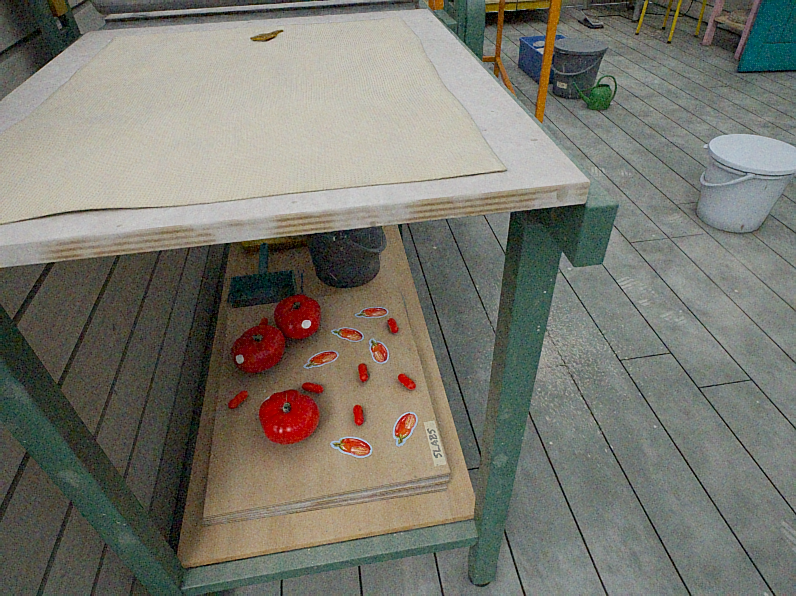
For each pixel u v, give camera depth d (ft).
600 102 8.747
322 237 3.826
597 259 1.285
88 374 2.582
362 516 2.741
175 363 3.839
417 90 1.610
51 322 2.319
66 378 2.383
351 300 3.927
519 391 1.929
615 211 1.200
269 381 3.328
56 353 2.328
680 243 5.737
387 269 4.410
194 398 4.176
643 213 6.240
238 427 3.060
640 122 8.373
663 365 4.373
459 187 1.131
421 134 1.347
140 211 1.090
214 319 4.985
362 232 3.839
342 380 3.317
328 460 2.873
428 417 3.077
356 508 2.776
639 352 4.495
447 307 5.023
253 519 2.740
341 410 3.134
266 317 3.805
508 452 2.186
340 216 1.092
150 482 3.149
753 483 3.533
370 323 3.723
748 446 3.754
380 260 4.513
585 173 1.304
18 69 2.307
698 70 10.311
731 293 5.062
